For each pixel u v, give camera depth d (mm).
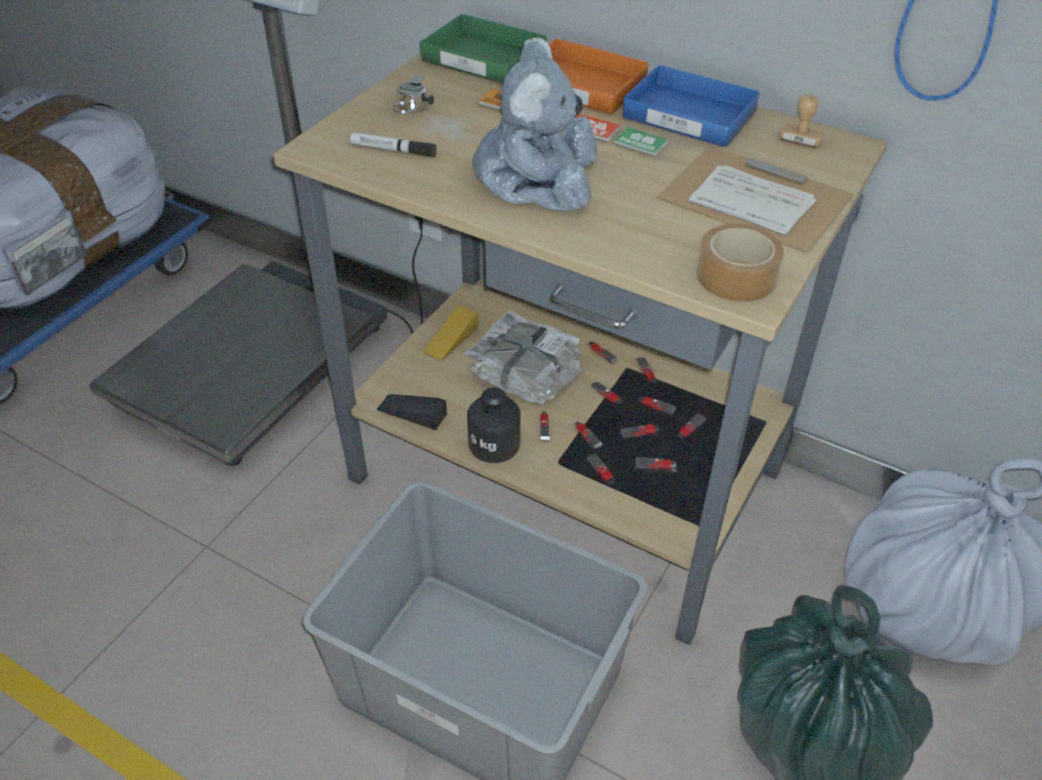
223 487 2022
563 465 1782
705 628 1787
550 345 1924
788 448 2047
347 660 1500
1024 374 1665
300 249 2500
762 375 1971
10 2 2504
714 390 1923
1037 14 1319
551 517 1969
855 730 1418
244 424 2019
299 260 2531
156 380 2112
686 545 1656
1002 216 1517
